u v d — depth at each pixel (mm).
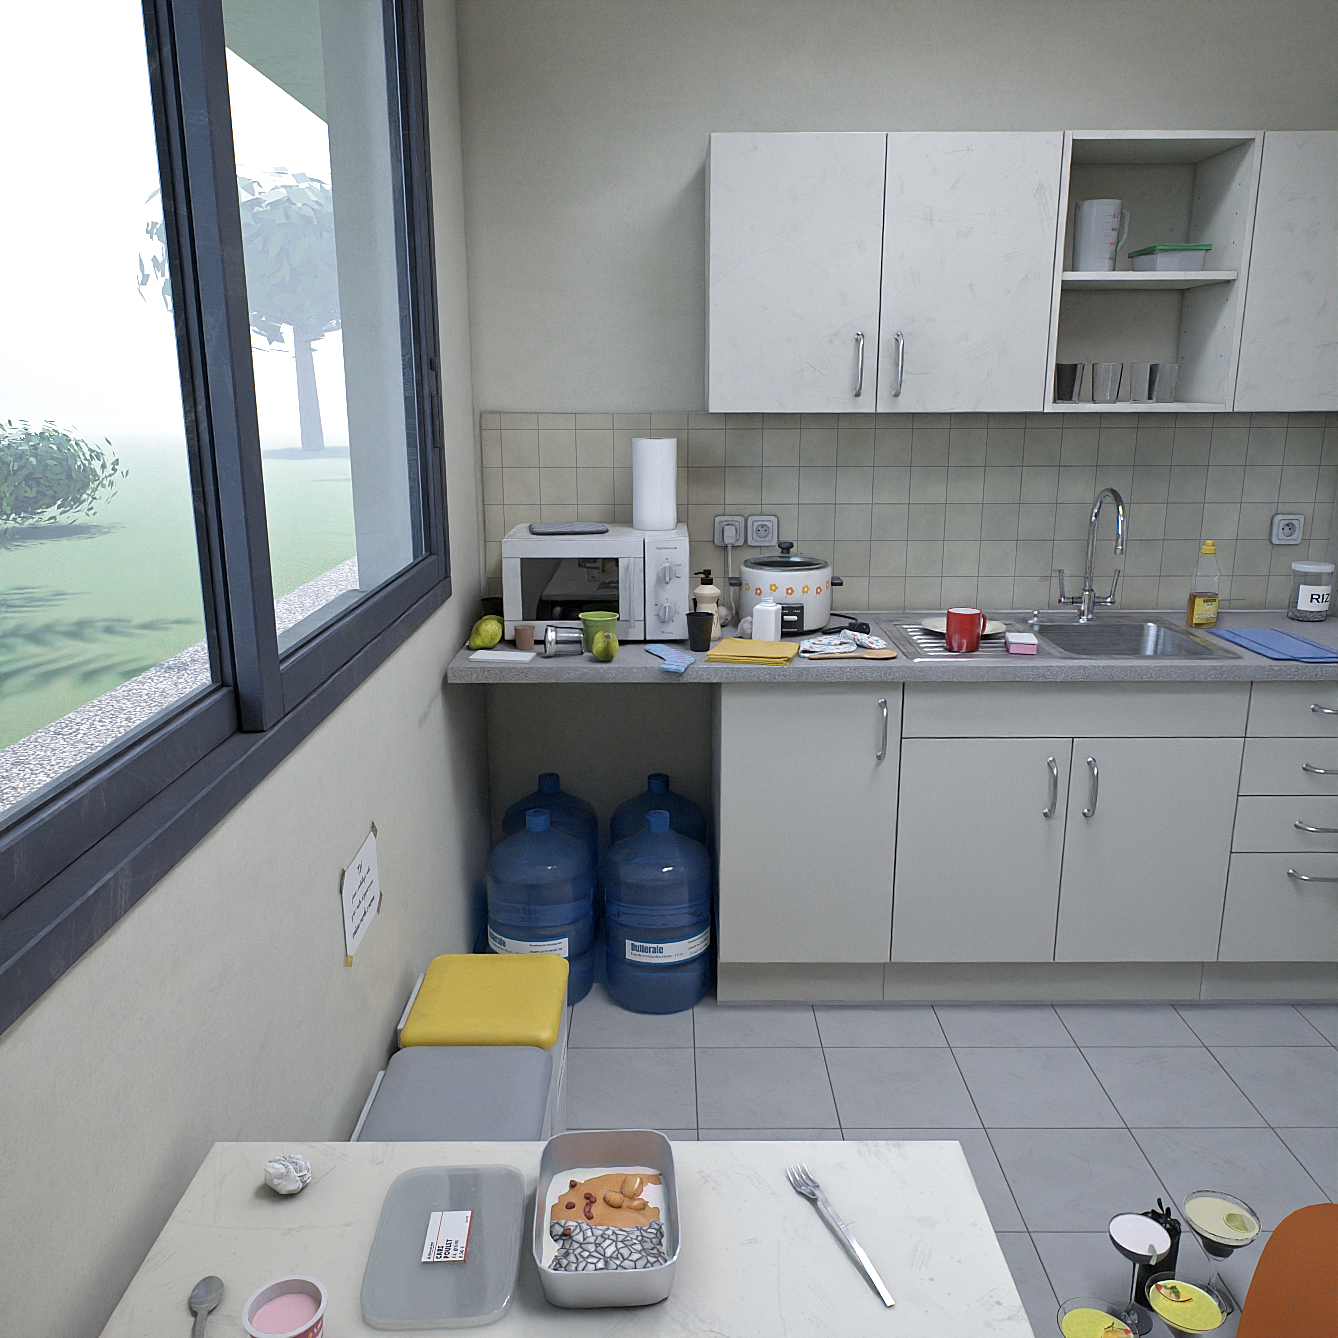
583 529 2801
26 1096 918
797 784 2677
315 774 1671
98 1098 1034
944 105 2859
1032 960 2786
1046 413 3031
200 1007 1259
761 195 2599
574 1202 1108
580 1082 2567
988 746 2654
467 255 2945
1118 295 2937
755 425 3039
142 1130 1120
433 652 2512
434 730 2521
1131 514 3096
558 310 2977
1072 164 2862
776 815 2696
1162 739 2650
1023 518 3098
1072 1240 2090
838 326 2668
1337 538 3120
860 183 2593
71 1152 987
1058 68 2838
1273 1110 2462
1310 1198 2196
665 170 2896
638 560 2723
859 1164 1182
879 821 2699
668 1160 1140
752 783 2676
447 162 2686
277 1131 1505
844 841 2711
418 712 2360
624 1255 1029
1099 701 2628
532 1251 1065
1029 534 3109
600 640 2576
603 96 2854
